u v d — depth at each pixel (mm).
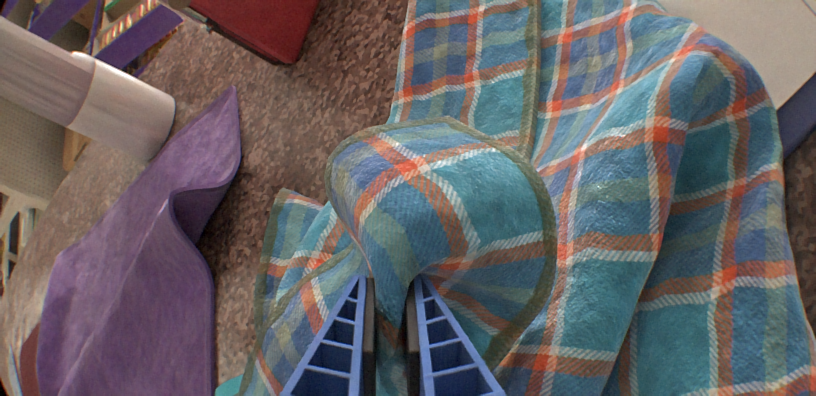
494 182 152
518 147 218
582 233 166
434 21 260
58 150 2450
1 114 2189
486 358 170
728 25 187
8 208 2134
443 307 133
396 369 144
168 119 393
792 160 167
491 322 172
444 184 148
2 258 3443
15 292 555
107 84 356
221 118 355
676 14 200
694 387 141
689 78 157
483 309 173
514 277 158
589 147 177
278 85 334
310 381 109
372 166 155
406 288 140
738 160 165
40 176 2280
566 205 176
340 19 319
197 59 405
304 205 242
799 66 167
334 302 168
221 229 325
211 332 302
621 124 167
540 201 156
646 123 160
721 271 146
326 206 220
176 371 310
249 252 305
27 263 538
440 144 164
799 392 120
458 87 247
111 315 348
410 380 121
